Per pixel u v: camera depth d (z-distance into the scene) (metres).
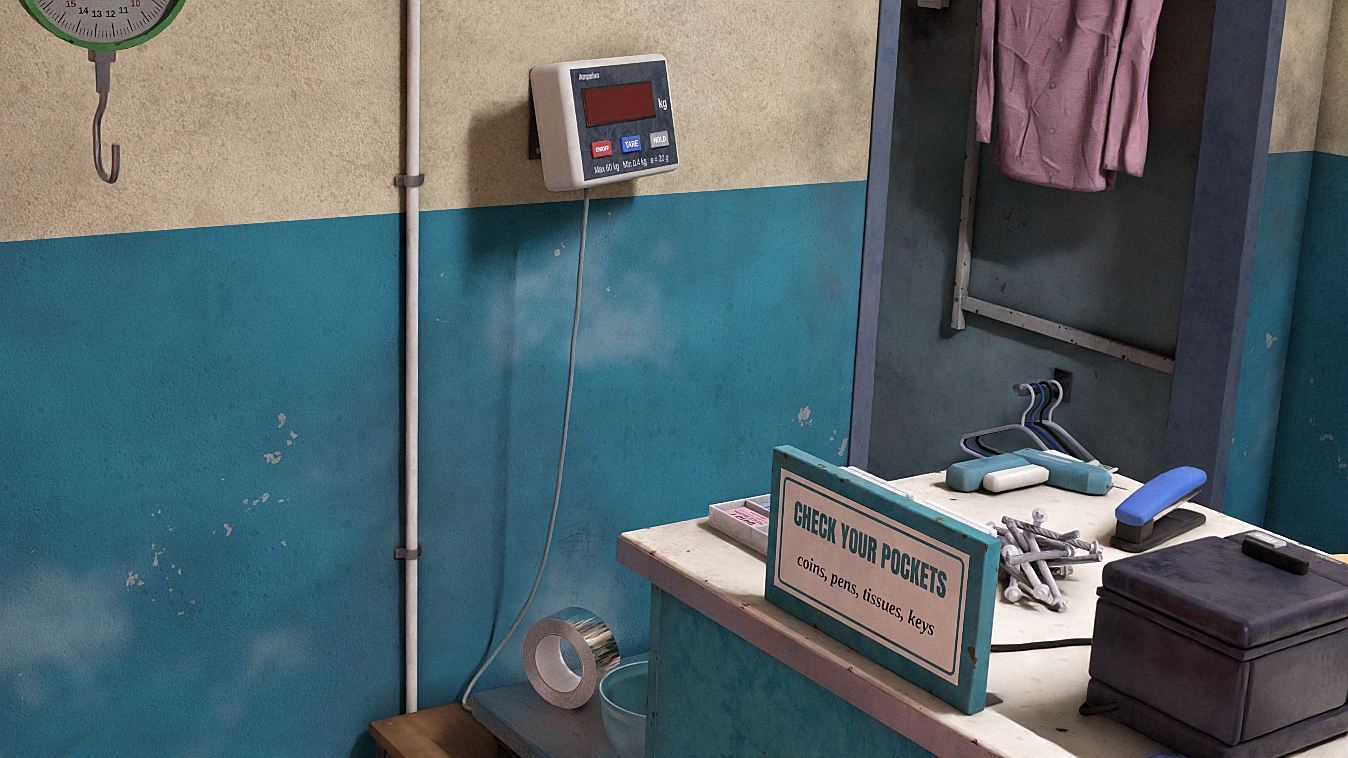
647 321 2.541
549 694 2.304
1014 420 4.063
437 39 2.249
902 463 4.410
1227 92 3.244
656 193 2.496
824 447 2.792
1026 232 3.963
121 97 2.041
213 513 2.233
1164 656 1.325
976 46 3.992
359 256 2.262
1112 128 3.560
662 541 1.733
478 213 2.344
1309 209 3.335
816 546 1.525
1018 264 3.996
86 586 2.161
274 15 2.121
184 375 2.167
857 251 2.732
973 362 4.155
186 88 2.082
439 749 2.352
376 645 2.416
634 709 2.186
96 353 2.098
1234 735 1.281
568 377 2.488
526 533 2.512
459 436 2.411
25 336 2.045
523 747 2.222
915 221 4.267
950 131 4.130
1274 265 3.328
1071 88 3.644
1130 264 3.721
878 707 1.439
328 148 2.202
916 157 4.238
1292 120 3.255
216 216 2.141
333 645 2.378
